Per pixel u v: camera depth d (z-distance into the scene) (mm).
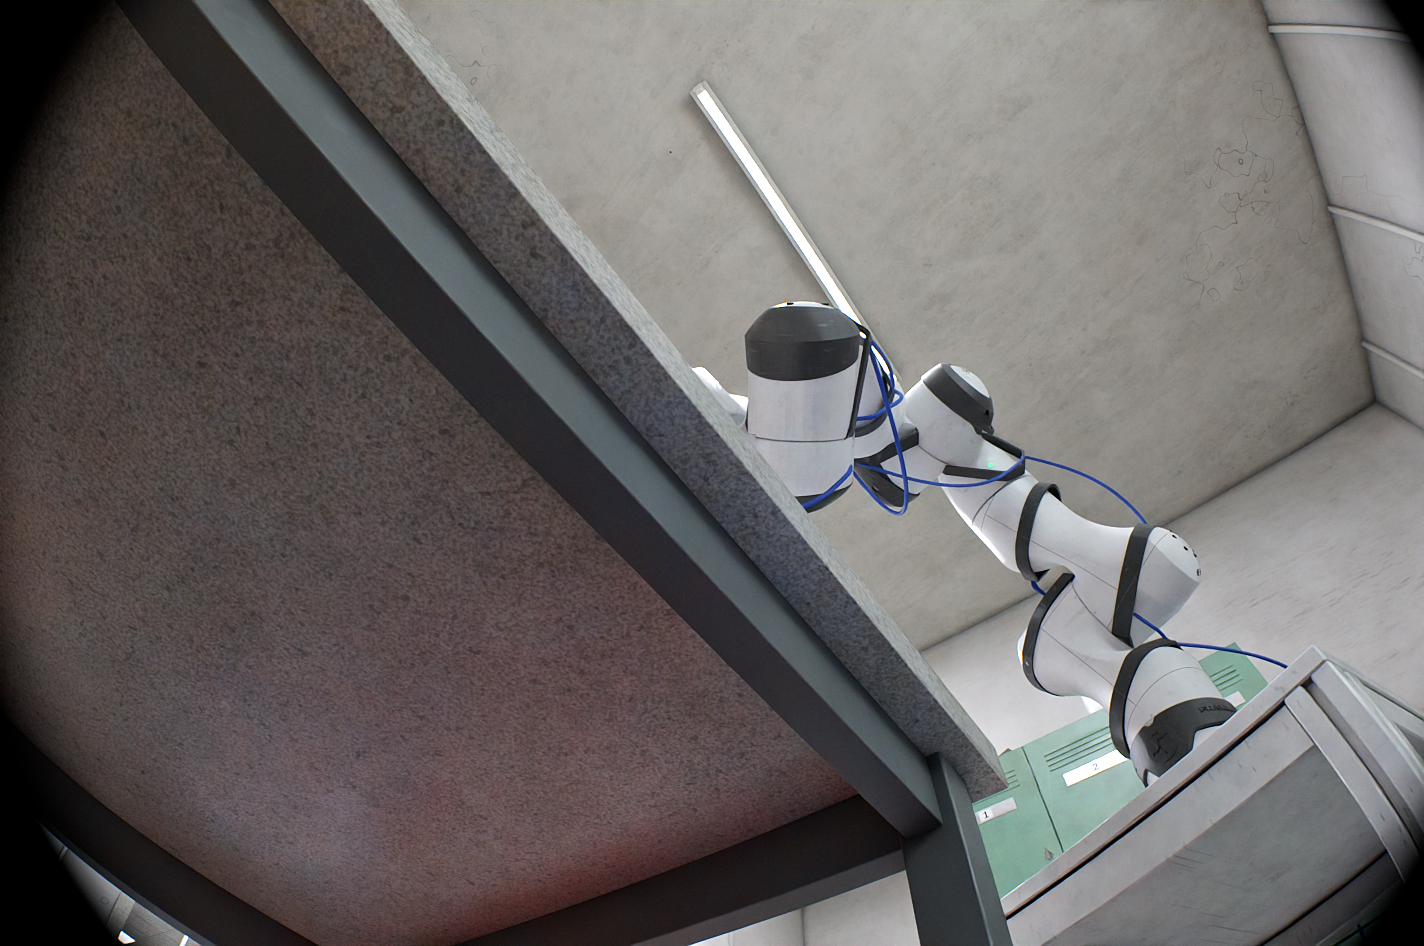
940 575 3001
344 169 223
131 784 472
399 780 451
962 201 2249
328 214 226
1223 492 2800
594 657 392
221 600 375
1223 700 630
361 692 409
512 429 266
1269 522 2552
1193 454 2711
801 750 431
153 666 404
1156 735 629
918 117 2125
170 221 272
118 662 404
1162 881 451
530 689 405
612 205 2256
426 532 350
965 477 927
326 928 568
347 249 232
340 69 246
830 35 2012
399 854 498
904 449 890
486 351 251
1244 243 2295
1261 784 403
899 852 405
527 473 333
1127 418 2633
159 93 246
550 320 297
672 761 437
